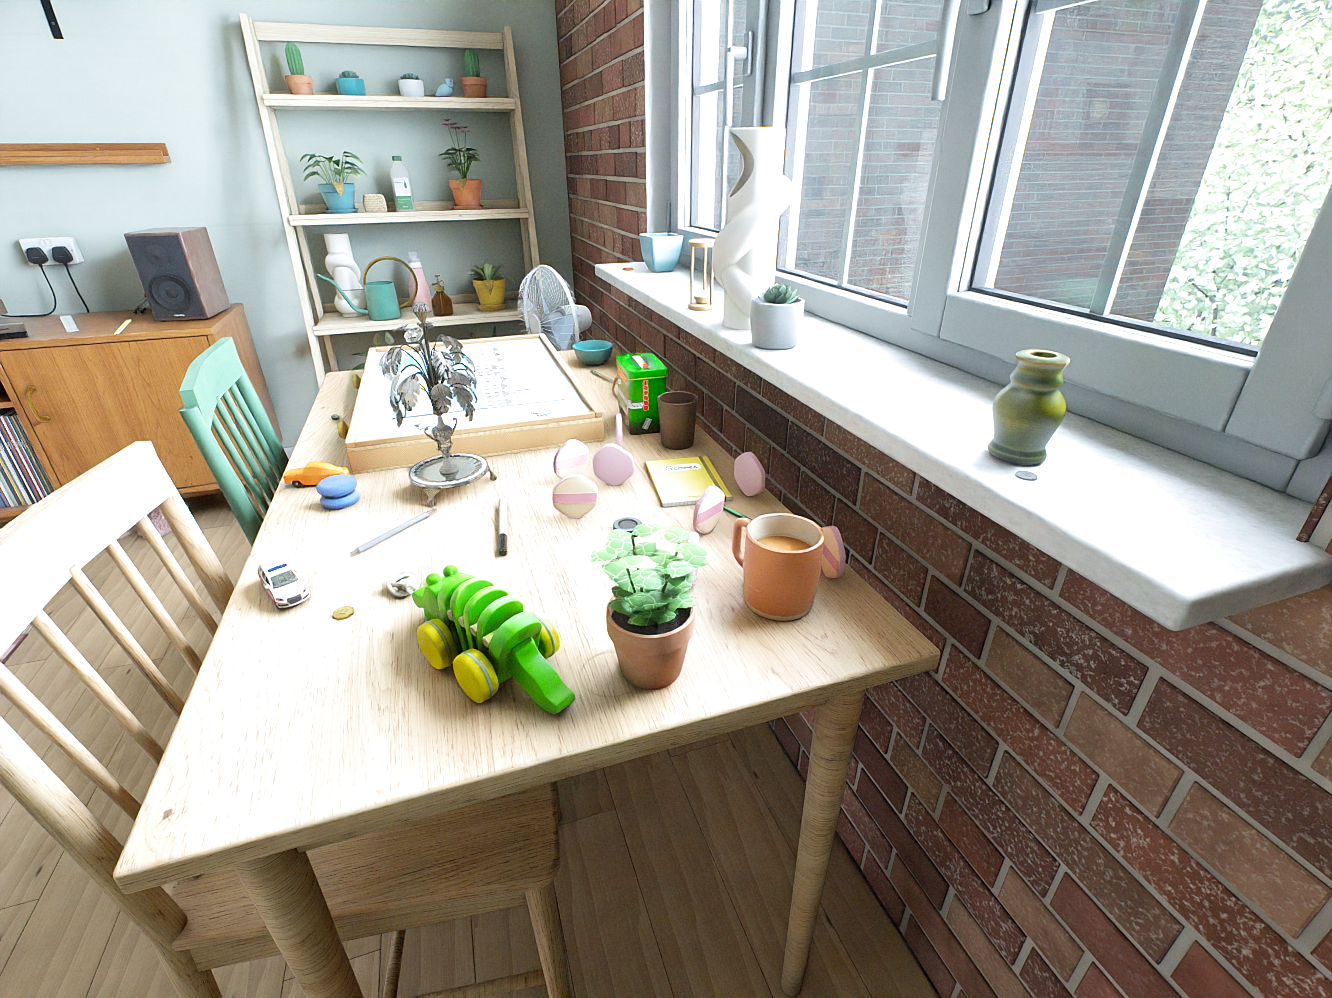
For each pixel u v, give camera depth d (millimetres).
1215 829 567
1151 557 459
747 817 1297
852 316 1076
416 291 2464
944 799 933
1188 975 613
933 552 866
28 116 2065
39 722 595
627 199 1911
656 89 1635
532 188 2630
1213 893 578
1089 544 478
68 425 2069
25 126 2073
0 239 2174
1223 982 581
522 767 533
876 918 1122
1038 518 517
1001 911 847
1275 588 445
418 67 2335
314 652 656
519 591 747
